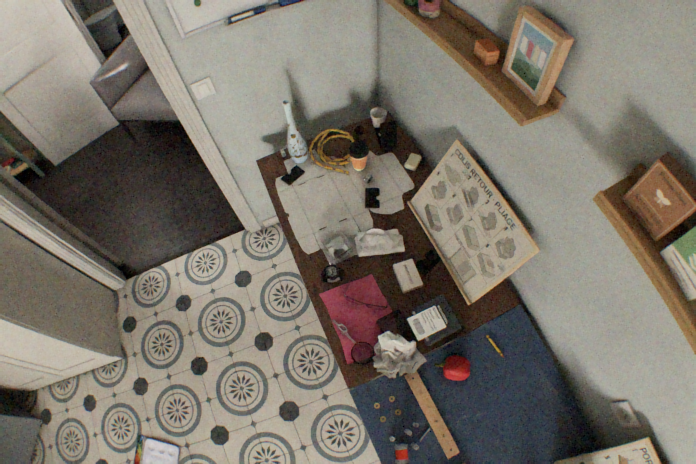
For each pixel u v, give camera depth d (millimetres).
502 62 744
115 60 2272
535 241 937
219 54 1185
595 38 496
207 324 1958
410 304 1139
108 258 2076
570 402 910
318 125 1694
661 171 416
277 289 2021
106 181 2611
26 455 1545
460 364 965
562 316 913
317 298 1185
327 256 1252
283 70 1356
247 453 1595
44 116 2427
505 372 992
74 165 2774
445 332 1010
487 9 728
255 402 1723
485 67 738
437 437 920
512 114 671
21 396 1797
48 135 2565
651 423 618
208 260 2158
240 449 1607
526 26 592
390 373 1039
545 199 831
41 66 2132
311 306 1952
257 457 1582
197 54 1148
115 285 2079
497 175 1007
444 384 1003
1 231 1259
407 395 1001
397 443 922
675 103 400
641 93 456
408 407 983
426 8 834
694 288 398
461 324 1086
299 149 1390
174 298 2056
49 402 1774
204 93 1281
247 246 2177
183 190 2455
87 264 1797
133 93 2361
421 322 1033
